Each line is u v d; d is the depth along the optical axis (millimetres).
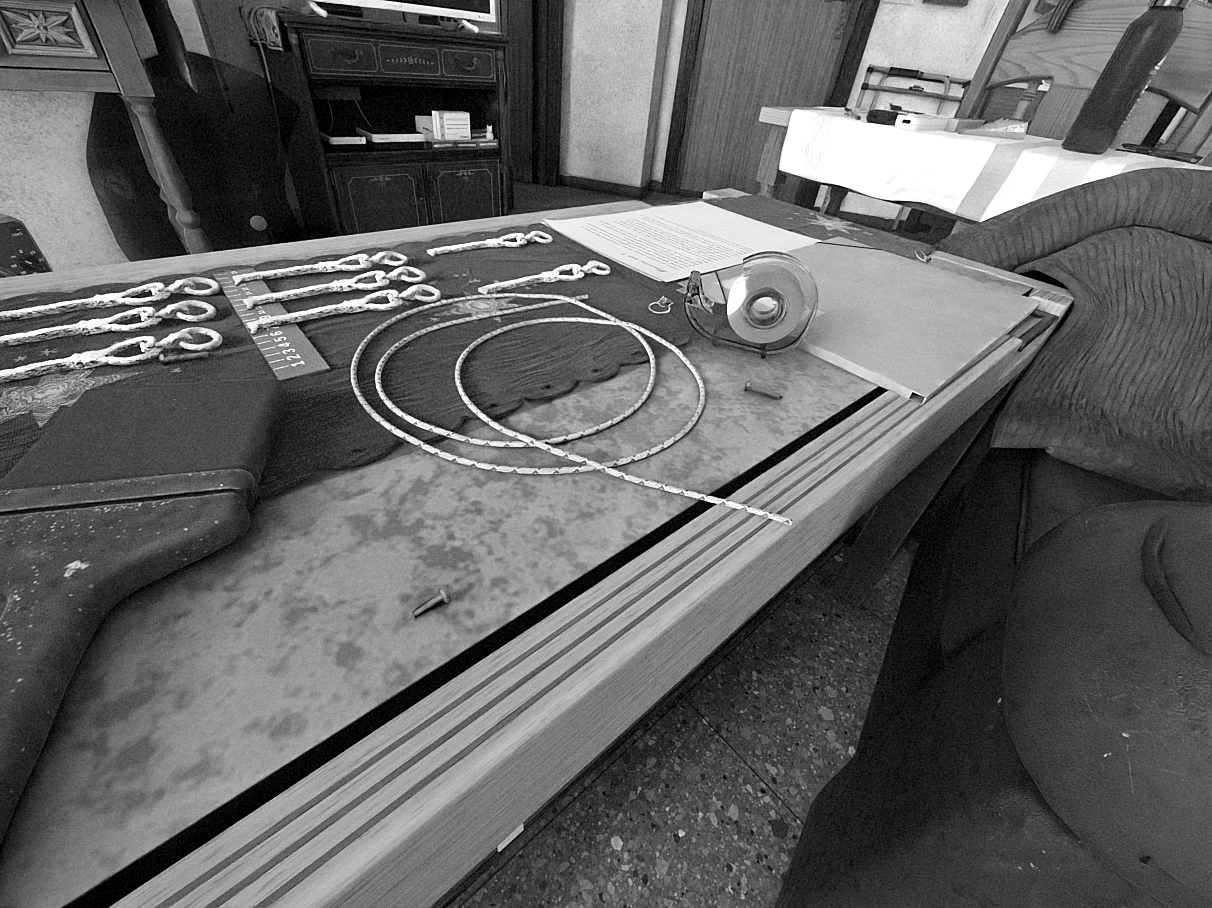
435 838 164
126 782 153
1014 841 249
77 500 208
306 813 151
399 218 1873
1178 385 588
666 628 212
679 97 3136
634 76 2934
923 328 461
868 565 906
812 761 740
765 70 2957
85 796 150
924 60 2737
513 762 174
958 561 568
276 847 144
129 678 176
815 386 378
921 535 930
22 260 1053
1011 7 1127
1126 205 600
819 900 413
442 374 343
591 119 3127
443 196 1935
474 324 404
